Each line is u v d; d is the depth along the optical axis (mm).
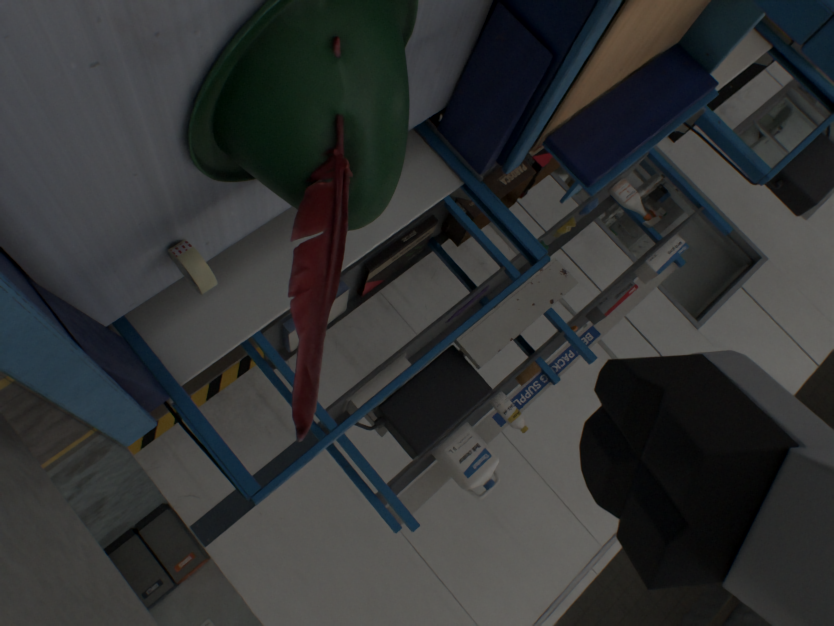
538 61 716
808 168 1052
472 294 2630
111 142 468
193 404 729
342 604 3980
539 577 4250
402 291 4740
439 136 907
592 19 636
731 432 57
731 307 5167
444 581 4133
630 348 4877
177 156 538
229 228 712
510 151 864
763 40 1109
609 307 2847
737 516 60
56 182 462
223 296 785
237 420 4224
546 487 4457
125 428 635
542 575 4258
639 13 697
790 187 1046
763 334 5138
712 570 64
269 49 481
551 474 4494
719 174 5597
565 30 673
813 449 56
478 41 763
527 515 4370
